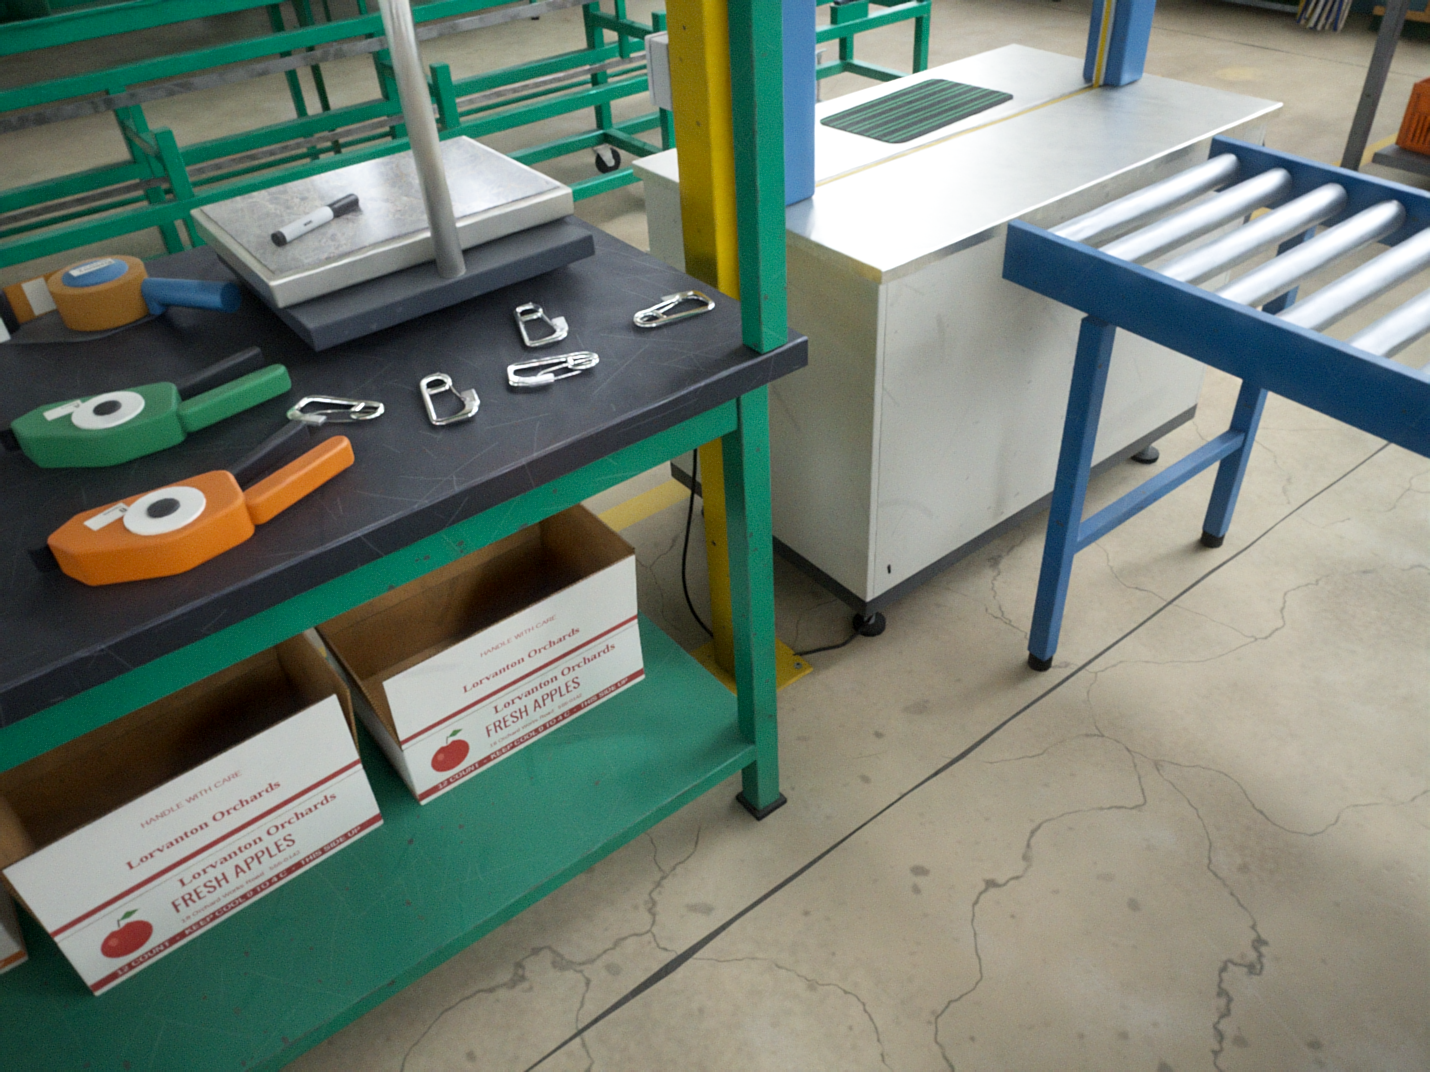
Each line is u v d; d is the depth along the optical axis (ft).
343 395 3.965
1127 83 7.061
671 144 12.185
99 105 9.392
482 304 4.495
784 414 6.286
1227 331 4.682
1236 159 6.068
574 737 5.578
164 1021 4.482
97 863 4.291
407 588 5.862
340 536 3.295
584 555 5.872
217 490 3.289
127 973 4.637
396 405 3.889
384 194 4.675
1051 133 6.416
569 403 3.837
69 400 3.779
